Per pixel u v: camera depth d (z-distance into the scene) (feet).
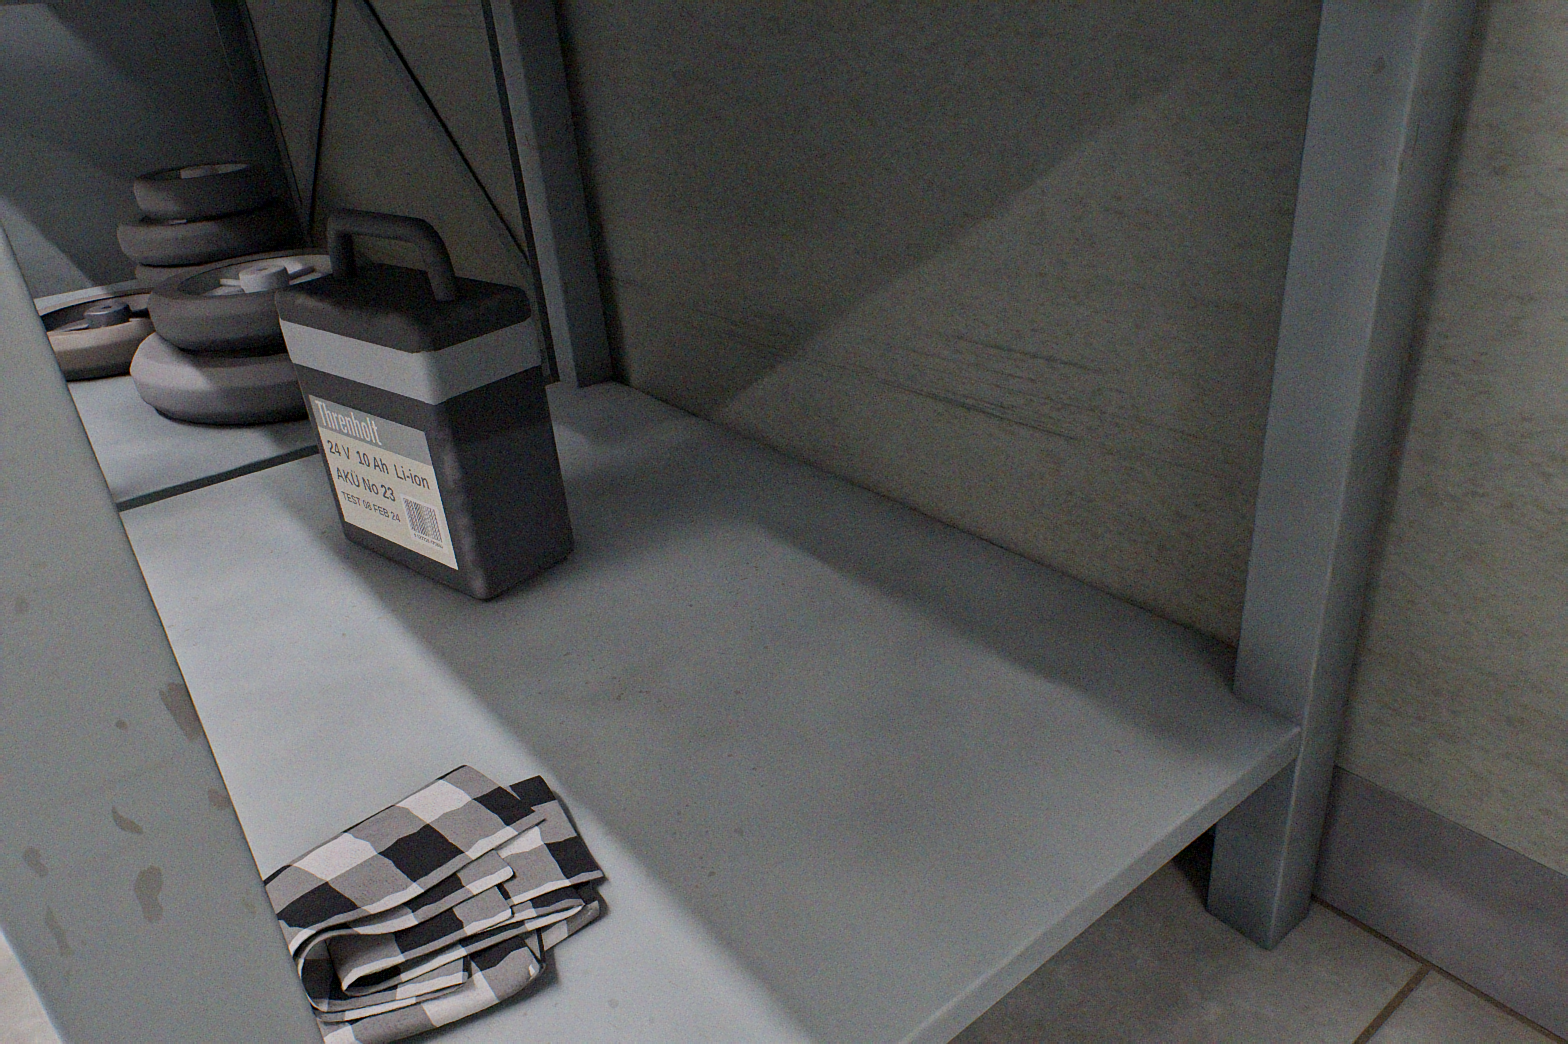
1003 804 1.513
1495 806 1.599
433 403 1.913
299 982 0.707
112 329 3.649
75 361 3.630
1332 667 1.600
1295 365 1.431
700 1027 1.235
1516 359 1.379
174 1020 0.660
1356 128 1.277
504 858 1.440
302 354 2.138
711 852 1.475
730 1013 1.248
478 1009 1.259
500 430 2.023
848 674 1.813
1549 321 1.338
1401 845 1.742
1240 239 1.608
